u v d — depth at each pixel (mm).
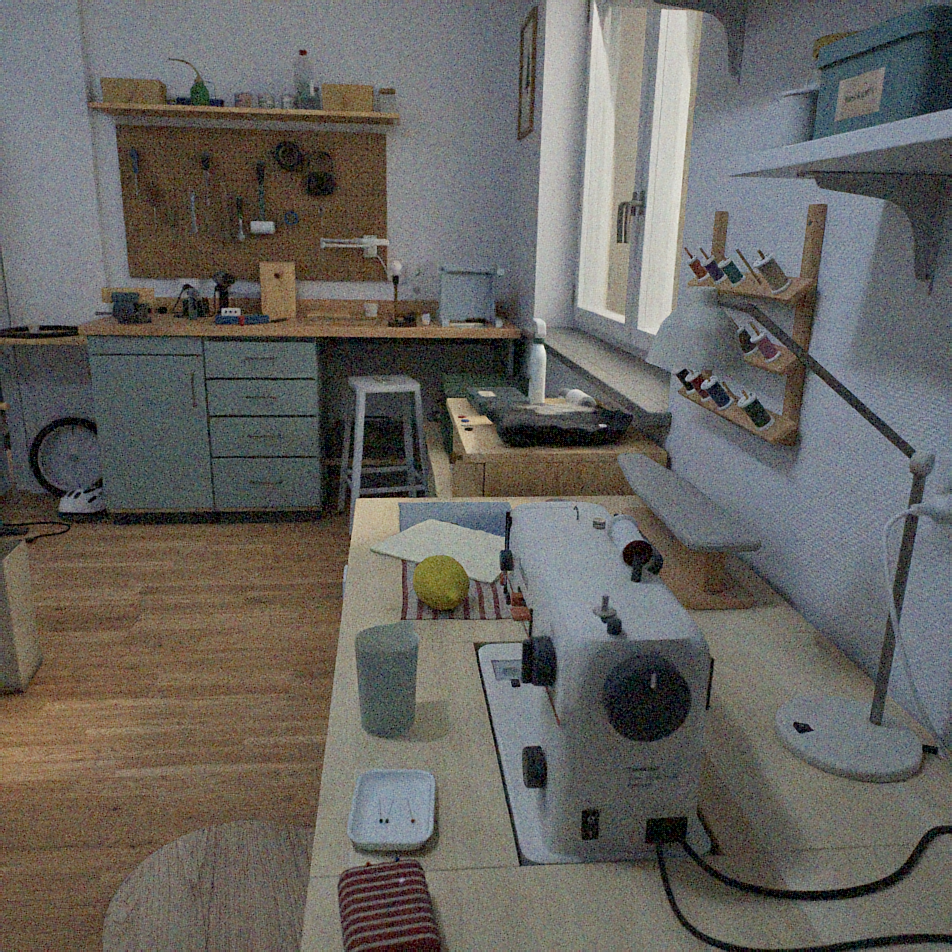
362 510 1572
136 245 3795
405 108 3768
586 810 690
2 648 2237
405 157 3827
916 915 646
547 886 667
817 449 1147
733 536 1165
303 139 3739
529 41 3401
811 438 1163
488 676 985
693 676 662
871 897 663
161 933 971
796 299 1128
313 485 3592
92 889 1613
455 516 1547
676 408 1709
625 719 636
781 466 1253
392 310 3981
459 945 610
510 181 3902
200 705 2249
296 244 3863
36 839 1743
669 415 1734
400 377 3613
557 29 3082
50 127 3595
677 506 1292
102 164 3710
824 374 837
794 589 1216
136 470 3498
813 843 721
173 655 2512
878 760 815
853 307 1055
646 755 681
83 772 1961
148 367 3383
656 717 639
